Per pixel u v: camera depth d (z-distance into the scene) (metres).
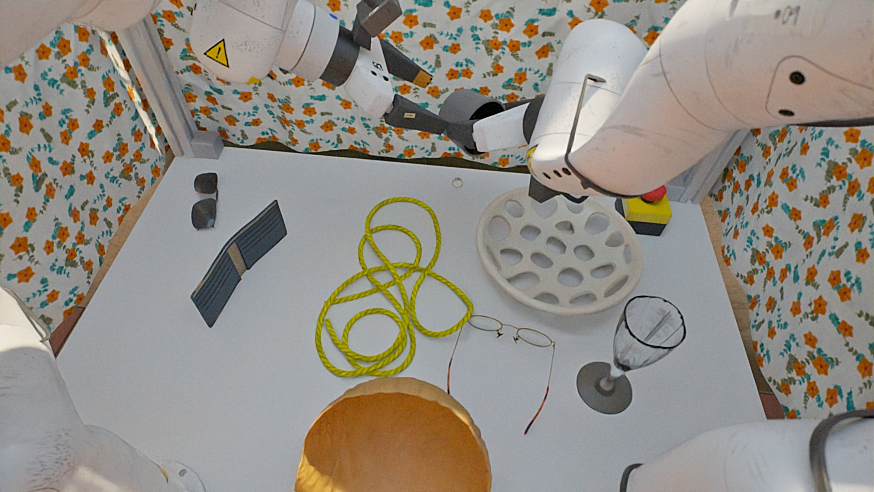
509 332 0.734
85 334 0.710
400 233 0.839
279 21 0.447
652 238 0.851
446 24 0.748
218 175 0.907
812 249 0.646
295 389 0.672
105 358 0.689
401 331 0.711
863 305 0.553
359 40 0.560
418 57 0.789
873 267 0.541
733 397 0.685
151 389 0.665
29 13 0.198
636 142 0.327
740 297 1.232
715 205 0.897
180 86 0.868
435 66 0.803
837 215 0.614
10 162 0.604
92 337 0.708
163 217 0.843
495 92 0.825
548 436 0.645
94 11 0.300
